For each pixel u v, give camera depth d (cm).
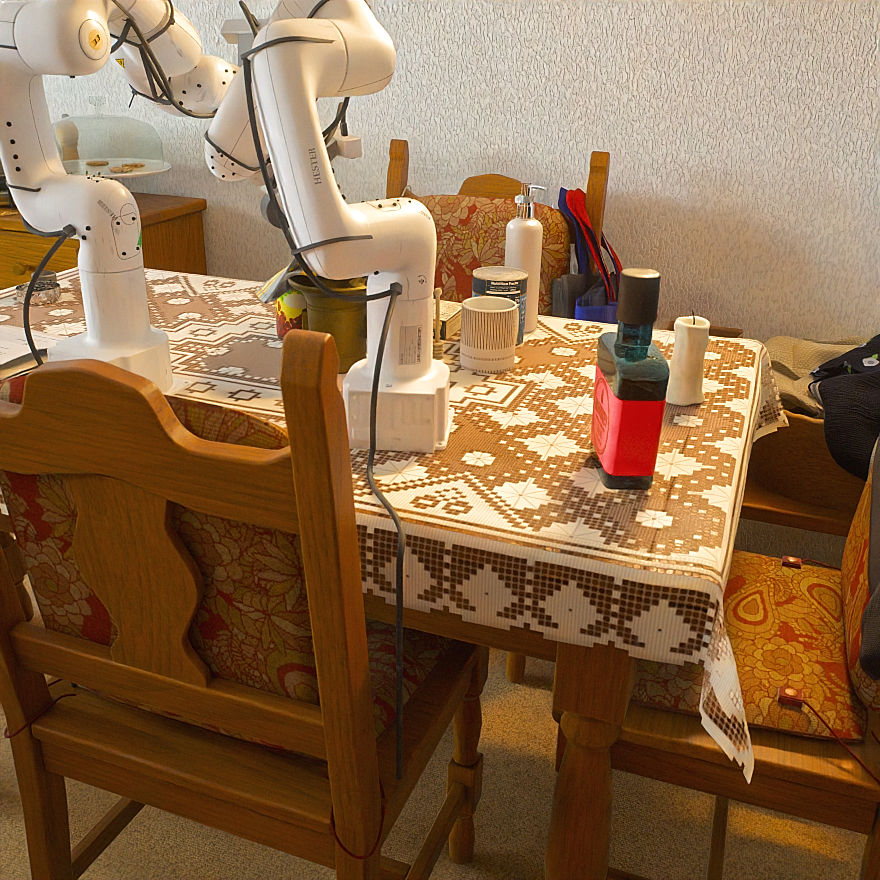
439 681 119.4
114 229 114.1
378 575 105.4
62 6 103.3
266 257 234.8
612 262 196.6
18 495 95.0
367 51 100.9
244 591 89.5
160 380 123.1
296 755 103.7
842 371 165.0
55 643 102.9
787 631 124.5
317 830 98.5
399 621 93.8
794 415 162.9
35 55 105.7
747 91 182.4
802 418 161.9
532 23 191.6
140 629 95.5
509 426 118.1
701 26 181.0
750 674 116.0
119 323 118.9
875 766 107.1
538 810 157.9
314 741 93.8
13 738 112.3
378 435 109.4
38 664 105.6
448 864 147.3
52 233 115.6
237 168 117.8
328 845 100.5
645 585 86.5
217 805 104.8
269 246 233.3
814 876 146.5
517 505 98.1
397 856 148.5
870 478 126.9
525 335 153.5
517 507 97.7
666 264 200.5
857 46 173.1
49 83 238.0
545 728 176.6
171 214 220.1
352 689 86.1
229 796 101.7
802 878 146.1
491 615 94.3
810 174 184.0
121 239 115.2
